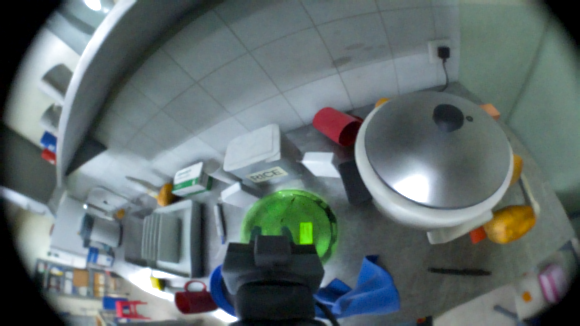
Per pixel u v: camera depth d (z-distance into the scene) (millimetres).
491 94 467
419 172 178
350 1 233
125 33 94
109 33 67
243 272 134
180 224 539
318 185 432
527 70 310
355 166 279
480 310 412
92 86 133
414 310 189
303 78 412
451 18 229
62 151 156
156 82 325
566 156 248
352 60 375
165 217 497
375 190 217
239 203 453
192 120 464
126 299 1388
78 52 143
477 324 353
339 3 238
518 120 533
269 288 115
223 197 417
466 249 217
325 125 433
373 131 242
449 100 202
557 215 118
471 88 450
